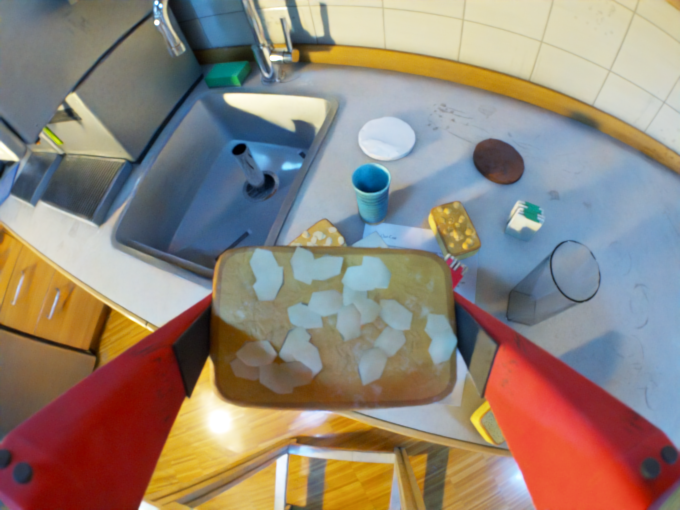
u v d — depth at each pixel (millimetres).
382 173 413
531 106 532
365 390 94
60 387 1120
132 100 515
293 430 1202
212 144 761
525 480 52
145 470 51
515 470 1010
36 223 623
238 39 631
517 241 439
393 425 375
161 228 676
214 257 691
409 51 553
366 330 99
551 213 447
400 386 95
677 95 297
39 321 1006
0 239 750
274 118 684
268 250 103
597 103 451
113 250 533
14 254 834
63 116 456
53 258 560
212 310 98
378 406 93
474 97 552
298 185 515
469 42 480
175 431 1241
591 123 492
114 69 437
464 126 526
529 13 364
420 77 588
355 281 101
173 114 648
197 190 763
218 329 96
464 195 477
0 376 754
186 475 1158
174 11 556
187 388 78
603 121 469
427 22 473
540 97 509
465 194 477
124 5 375
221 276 100
